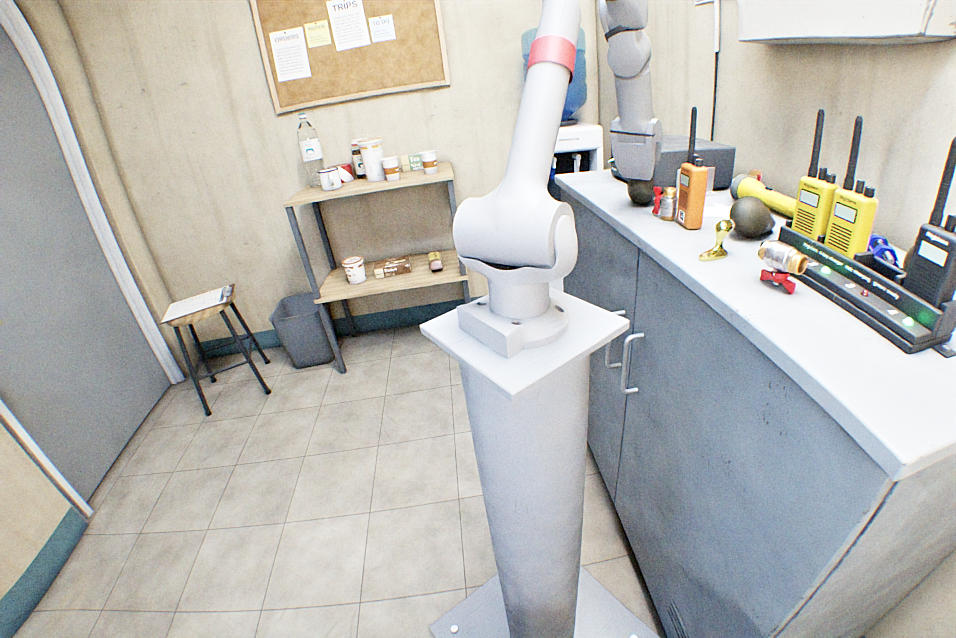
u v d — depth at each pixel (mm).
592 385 1213
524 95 395
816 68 670
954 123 433
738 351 496
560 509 525
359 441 1587
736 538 538
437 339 449
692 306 595
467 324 444
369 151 1607
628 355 889
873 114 572
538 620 697
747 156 958
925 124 478
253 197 1864
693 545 676
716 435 573
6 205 1133
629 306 842
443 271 1887
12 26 1137
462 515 1264
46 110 1293
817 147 488
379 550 1180
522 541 557
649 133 703
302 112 1712
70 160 1418
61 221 1398
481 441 486
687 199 686
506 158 1943
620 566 1064
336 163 1848
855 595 457
